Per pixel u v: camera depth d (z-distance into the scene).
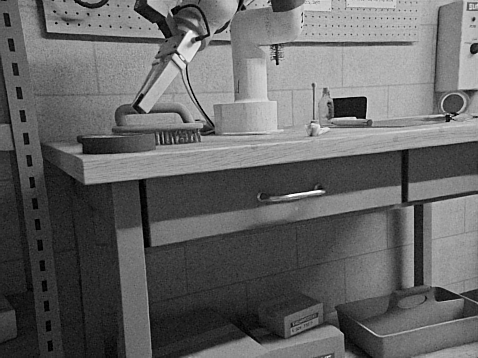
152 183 0.765
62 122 1.224
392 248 1.816
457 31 1.699
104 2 1.175
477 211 2.002
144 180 0.764
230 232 0.843
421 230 1.749
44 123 1.205
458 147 1.080
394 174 1.005
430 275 1.787
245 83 1.098
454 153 1.077
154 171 0.707
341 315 1.463
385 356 1.316
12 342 0.959
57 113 1.216
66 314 1.290
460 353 1.371
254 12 1.072
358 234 1.731
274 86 1.493
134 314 0.782
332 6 1.532
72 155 0.735
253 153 0.780
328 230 1.666
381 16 1.626
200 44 0.872
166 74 0.809
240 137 1.011
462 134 0.998
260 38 1.079
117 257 0.759
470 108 1.904
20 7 1.155
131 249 0.766
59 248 1.259
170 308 1.425
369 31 1.612
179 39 0.831
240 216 0.848
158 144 0.906
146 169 0.701
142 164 0.697
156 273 1.391
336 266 1.702
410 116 1.751
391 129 0.985
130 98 1.293
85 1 1.199
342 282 1.724
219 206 0.826
